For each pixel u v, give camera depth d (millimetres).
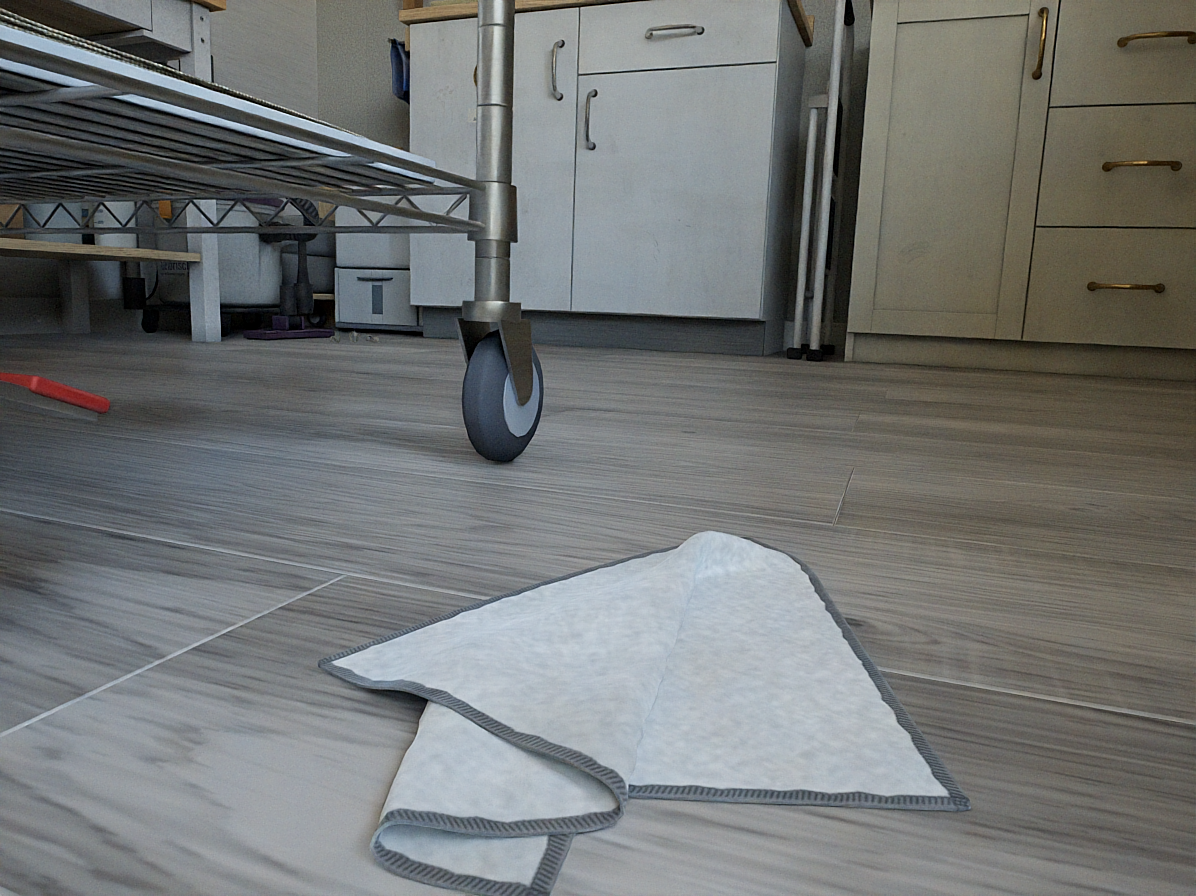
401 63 2293
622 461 637
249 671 264
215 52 2420
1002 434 855
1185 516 520
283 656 276
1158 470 679
